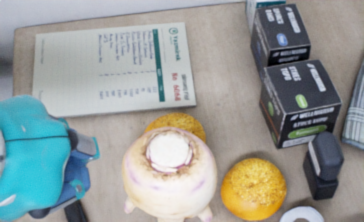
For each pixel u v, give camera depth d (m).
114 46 0.847
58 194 0.398
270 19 0.777
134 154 0.582
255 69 0.826
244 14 0.888
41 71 0.822
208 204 0.653
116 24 0.879
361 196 0.709
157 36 0.857
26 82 0.818
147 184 0.567
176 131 0.593
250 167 0.692
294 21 0.774
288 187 0.718
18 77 0.823
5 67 0.974
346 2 0.902
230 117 0.779
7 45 0.936
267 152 0.748
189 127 0.726
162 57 0.834
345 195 0.711
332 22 0.877
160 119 0.738
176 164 0.562
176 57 0.833
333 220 0.692
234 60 0.836
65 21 0.914
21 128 0.380
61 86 0.806
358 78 0.792
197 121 0.745
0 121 0.375
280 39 0.756
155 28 0.866
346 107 0.786
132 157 0.581
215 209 0.703
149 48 0.844
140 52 0.840
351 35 0.862
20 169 0.372
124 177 0.590
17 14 0.888
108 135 0.765
